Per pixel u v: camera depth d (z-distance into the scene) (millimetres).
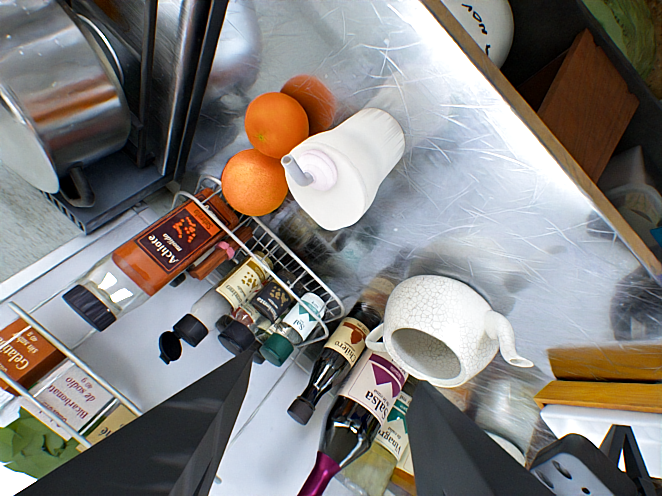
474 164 298
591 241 286
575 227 286
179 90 414
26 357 348
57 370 348
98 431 357
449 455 57
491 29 489
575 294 325
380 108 313
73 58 360
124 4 377
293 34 313
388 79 292
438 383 399
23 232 559
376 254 443
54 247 572
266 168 384
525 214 302
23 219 565
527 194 290
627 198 602
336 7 278
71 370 354
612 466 227
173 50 382
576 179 267
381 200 381
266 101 332
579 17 520
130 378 509
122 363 511
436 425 63
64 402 347
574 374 389
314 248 510
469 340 346
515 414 500
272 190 389
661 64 842
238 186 382
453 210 339
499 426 544
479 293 390
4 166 577
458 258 374
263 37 332
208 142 486
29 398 321
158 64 410
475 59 253
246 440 554
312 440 602
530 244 318
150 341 536
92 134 403
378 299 504
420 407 69
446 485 57
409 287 385
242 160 385
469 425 60
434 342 457
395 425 557
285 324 564
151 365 527
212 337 580
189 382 543
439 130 296
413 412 72
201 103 480
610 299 309
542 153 264
